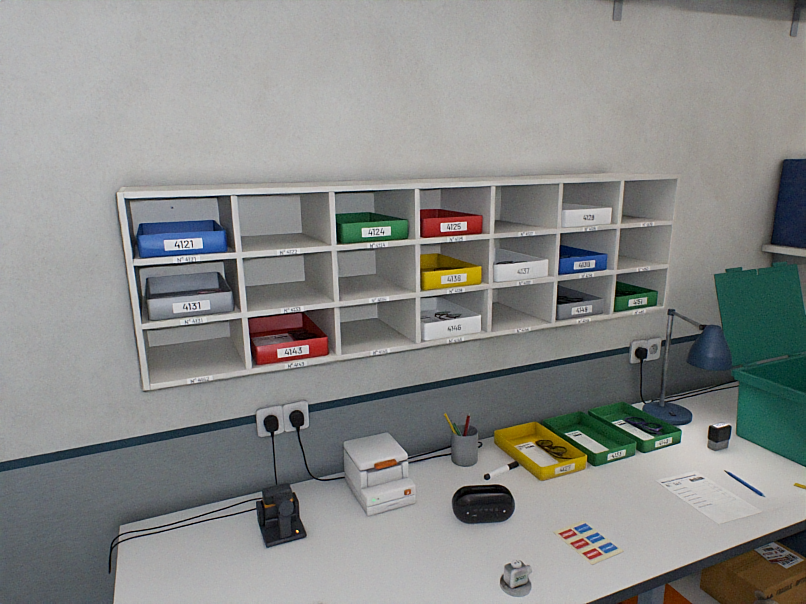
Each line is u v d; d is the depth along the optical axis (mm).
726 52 1930
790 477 1624
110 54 1233
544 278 1484
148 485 1474
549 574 1255
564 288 1751
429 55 1517
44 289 1282
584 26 1688
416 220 1301
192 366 1242
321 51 1405
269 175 1421
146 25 1248
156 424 1447
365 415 1685
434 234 1337
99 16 1211
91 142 1255
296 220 1457
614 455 1705
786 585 1978
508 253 1651
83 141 1249
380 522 1441
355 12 1417
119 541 1389
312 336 1339
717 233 2111
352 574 1262
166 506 1505
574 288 1732
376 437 1611
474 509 1403
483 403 1852
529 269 1469
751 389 1786
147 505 1484
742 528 1405
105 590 1491
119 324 1360
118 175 1289
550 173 1756
